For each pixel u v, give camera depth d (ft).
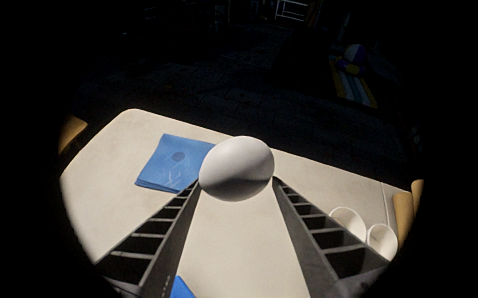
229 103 6.109
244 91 6.740
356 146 5.338
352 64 7.979
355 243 0.245
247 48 10.179
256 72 7.978
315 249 0.235
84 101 5.583
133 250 0.263
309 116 6.098
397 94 9.025
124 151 1.433
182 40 8.351
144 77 6.877
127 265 0.220
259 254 1.035
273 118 5.796
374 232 1.101
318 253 0.225
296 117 5.973
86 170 1.265
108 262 0.207
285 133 5.364
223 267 0.968
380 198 1.373
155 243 0.264
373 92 8.229
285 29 15.327
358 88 7.553
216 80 7.108
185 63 8.027
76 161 1.304
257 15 19.342
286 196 0.399
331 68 8.827
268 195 1.306
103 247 0.933
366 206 1.313
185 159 1.424
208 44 9.847
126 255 0.215
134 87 6.321
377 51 16.982
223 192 0.442
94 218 1.038
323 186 1.405
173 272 0.267
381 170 4.779
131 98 5.839
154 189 1.242
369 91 7.356
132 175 1.294
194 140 1.540
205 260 0.983
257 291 0.899
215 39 9.890
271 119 5.750
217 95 6.368
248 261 1.003
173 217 0.359
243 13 15.033
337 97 7.095
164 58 8.306
